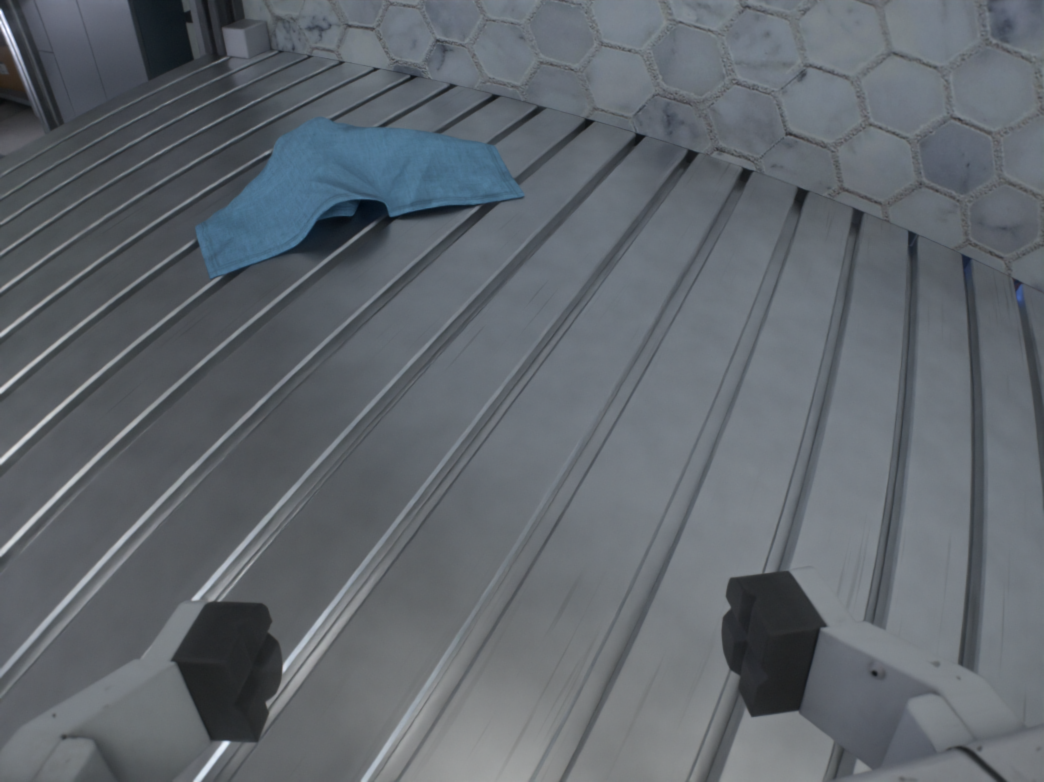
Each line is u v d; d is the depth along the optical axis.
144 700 0.074
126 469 0.257
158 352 0.307
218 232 0.377
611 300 0.350
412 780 0.183
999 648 0.214
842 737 0.079
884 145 0.403
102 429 0.271
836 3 0.355
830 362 0.343
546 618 0.225
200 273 0.352
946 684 0.065
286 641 0.212
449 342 0.338
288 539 0.241
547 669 0.212
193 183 0.425
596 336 0.329
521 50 0.502
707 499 0.263
